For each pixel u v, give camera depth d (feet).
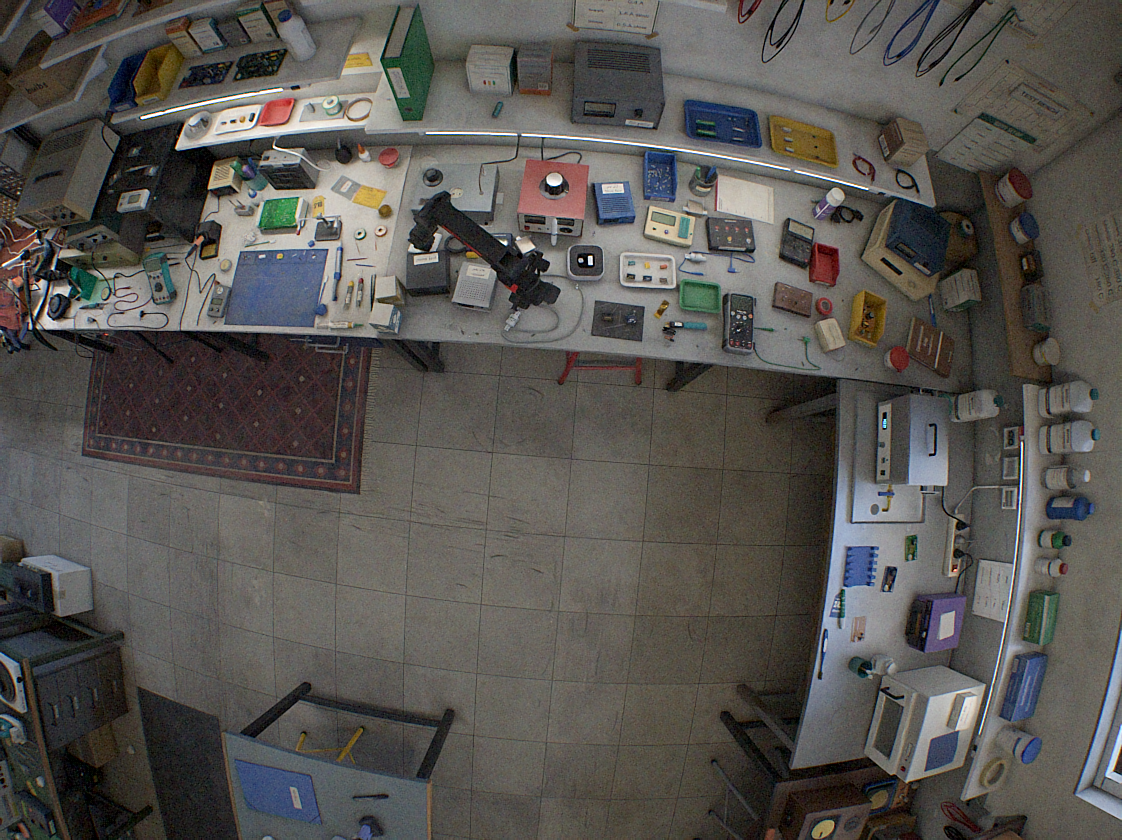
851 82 3.838
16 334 7.638
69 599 6.882
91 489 7.806
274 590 7.689
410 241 5.336
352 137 5.603
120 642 7.483
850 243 5.711
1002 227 4.267
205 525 7.784
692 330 5.565
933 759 4.093
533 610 7.715
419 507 7.869
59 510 7.740
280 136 5.069
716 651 7.649
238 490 7.859
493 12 3.660
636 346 5.540
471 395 8.055
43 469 7.825
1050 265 4.037
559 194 5.223
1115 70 2.194
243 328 5.541
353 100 4.702
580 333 5.550
